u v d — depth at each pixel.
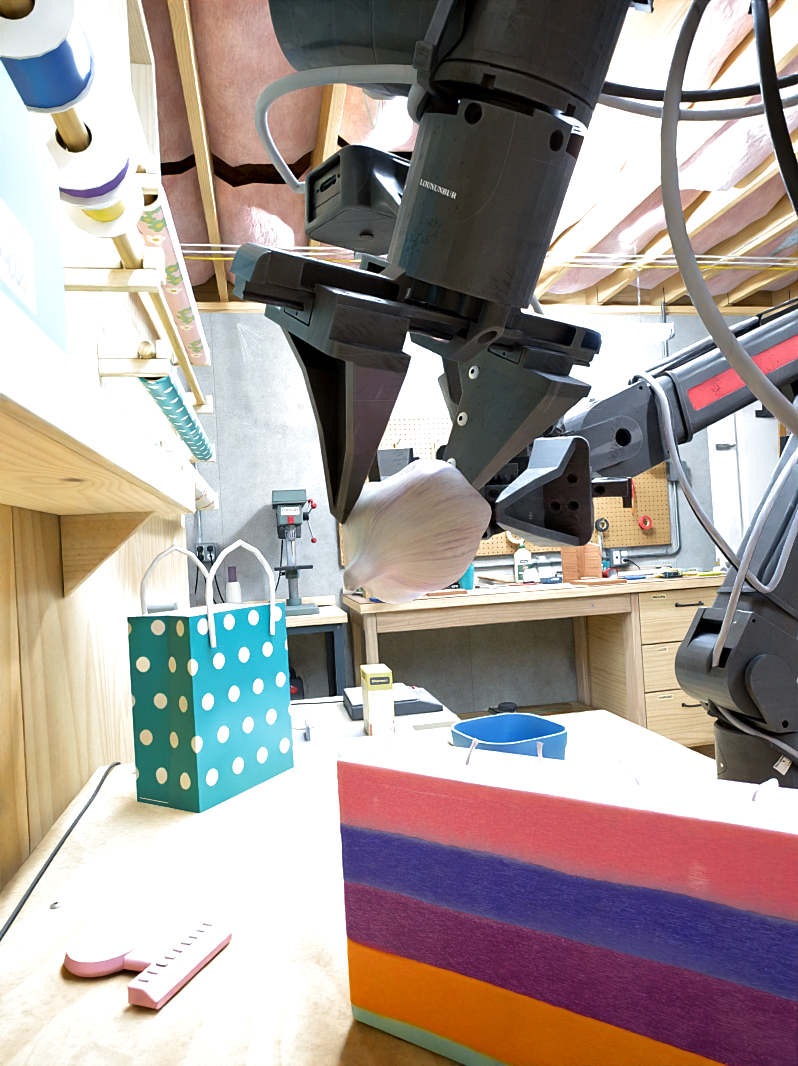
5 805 0.501
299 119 2.188
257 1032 0.316
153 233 0.997
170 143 2.289
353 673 3.453
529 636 3.652
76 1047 0.314
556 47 0.208
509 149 0.218
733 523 3.733
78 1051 0.311
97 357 0.869
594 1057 0.255
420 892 0.297
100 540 0.675
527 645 3.648
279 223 2.698
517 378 0.285
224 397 3.384
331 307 0.214
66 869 0.499
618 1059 0.250
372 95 1.341
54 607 0.642
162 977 0.347
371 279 0.241
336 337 0.217
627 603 3.085
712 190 2.608
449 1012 0.290
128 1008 0.339
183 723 0.605
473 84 0.217
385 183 0.278
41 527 0.618
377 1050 0.300
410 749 0.331
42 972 0.374
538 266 0.246
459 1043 0.287
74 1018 0.334
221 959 0.376
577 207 2.885
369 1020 0.314
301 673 3.421
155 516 1.273
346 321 0.217
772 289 3.992
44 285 0.296
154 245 1.035
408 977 0.301
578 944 0.258
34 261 0.284
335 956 0.372
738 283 3.734
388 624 2.877
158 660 0.627
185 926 0.412
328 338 0.216
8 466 0.336
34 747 0.567
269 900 0.437
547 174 0.226
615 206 2.792
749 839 0.225
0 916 0.437
